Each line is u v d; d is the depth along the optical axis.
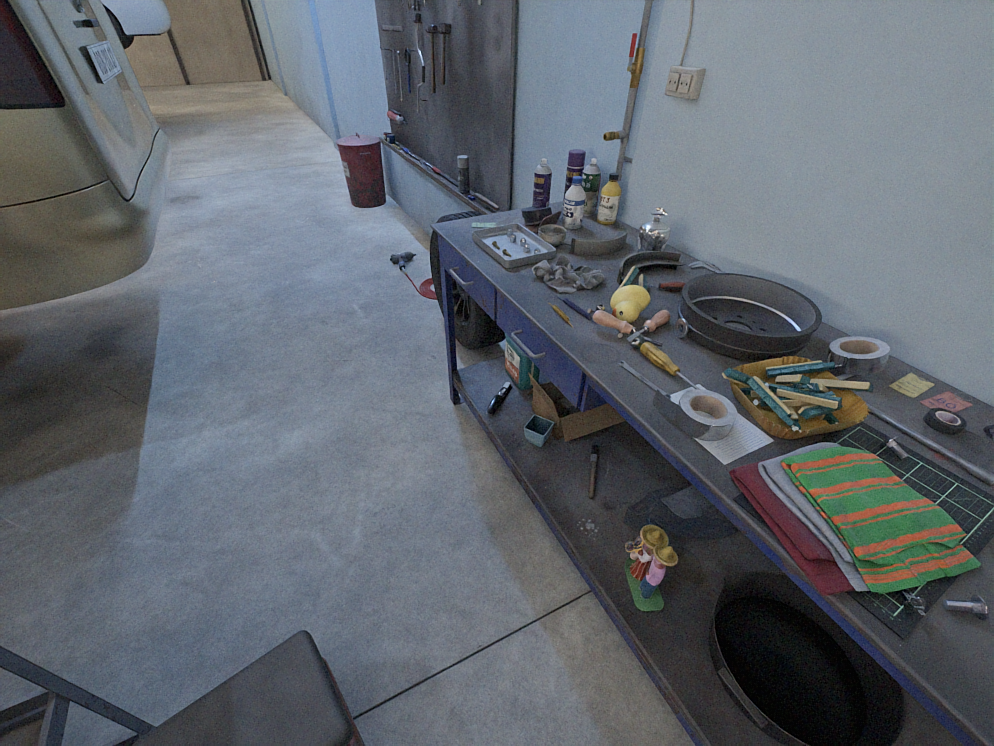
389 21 3.061
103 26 1.983
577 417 1.665
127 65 2.177
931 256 0.891
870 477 0.687
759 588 1.237
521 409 1.854
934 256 0.886
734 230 1.255
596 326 1.090
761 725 0.944
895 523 0.633
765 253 1.194
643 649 1.155
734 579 1.204
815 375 0.887
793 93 1.026
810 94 0.996
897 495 0.668
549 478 1.579
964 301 0.866
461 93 2.415
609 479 1.575
